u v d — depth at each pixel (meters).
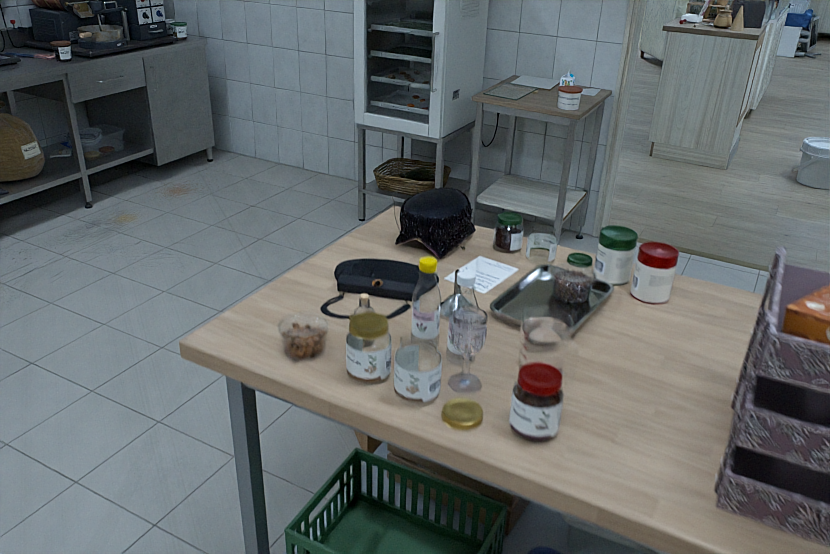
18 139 3.688
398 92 3.922
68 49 3.709
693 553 0.959
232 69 4.714
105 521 2.057
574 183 3.863
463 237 1.727
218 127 4.982
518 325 1.415
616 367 1.306
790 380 0.884
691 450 1.113
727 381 1.278
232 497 2.152
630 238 1.545
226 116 4.905
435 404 1.196
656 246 1.516
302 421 2.472
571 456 1.093
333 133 4.518
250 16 4.473
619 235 1.560
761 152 5.359
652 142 5.149
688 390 1.250
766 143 5.569
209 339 1.350
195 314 3.077
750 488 0.970
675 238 3.925
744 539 0.958
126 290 3.245
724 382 1.275
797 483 1.044
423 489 1.864
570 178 3.863
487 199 3.603
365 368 1.218
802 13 8.688
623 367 1.307
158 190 4.336
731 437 0.984
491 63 3.824
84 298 3.170
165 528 2.040
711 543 0.951
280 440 2.383
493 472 1.080
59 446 2.327
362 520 1.784
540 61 3.690
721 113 4.849
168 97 4.335
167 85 4.305
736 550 0.942
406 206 1.683
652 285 1.498
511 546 1.735
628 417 1.180
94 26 4.051
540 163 3.914
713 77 4.786
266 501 2.142
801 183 4.766
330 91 4.402
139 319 3.028
